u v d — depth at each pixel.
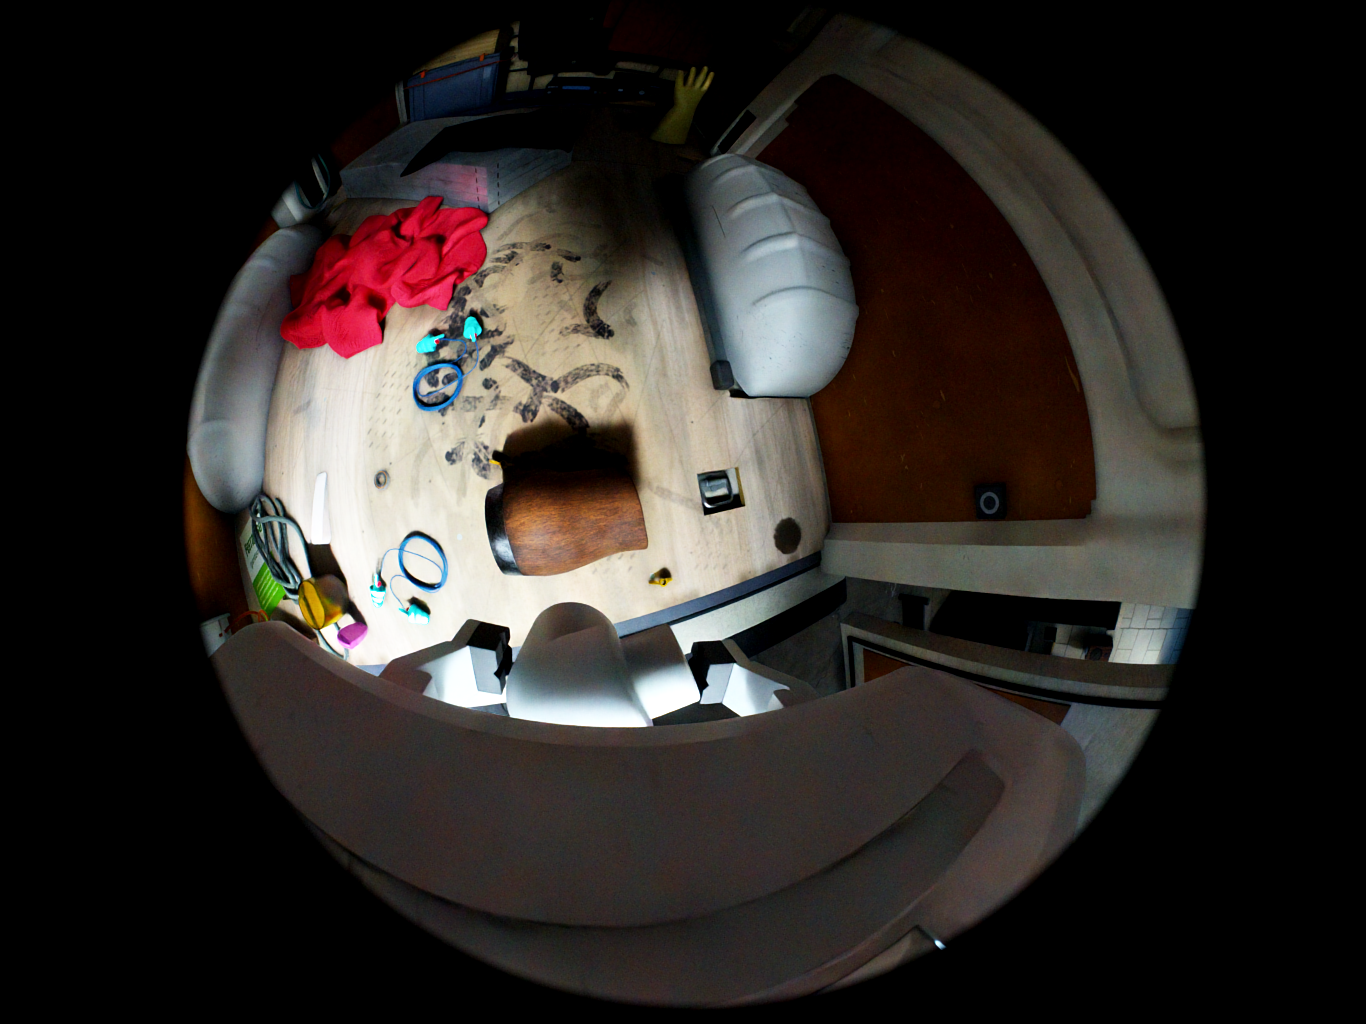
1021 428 0.247
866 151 0.239
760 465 0.549
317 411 0.203
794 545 0.576
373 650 0.244
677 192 0.481
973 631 1.853
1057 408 0.182
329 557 0.220
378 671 0.248
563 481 0.310
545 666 0.067
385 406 0.281
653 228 0.478
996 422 0.284
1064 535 0.186
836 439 0.580
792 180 0.389
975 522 0.343
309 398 0.187
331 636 0.198
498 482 0.368
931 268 0.289
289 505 0.168
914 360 0.387
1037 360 0.191
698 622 0.528
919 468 0.428
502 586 0.362
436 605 0.313
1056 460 0.199
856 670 0.661
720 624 0.547
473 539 0.348
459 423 0.342
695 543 0.489
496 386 0.366
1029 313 0.174
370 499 0.270
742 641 0.594
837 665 1.514
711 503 0.542
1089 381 0.116
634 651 0.079
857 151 0.253
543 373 0.397
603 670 0.067
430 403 0.319
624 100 0.405
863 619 0.658
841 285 0.421
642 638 0.084
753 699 0.078
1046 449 0.213
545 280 0.391
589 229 0.420
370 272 0.187
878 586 1.686
